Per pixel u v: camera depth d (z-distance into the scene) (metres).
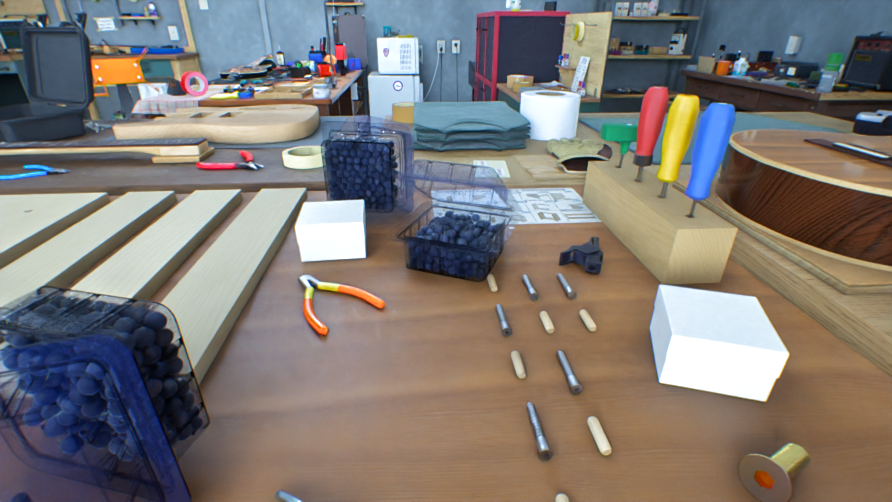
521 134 1.079
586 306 0.482
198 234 0.610
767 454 0.315
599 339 0.431
